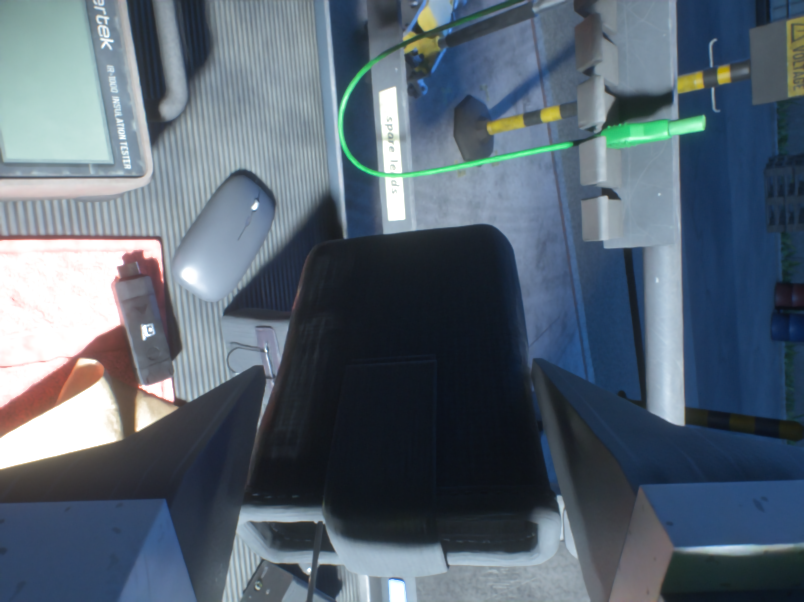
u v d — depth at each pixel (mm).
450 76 2124
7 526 76
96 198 347
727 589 76
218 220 413
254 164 461
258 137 464
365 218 1764
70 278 350
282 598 433
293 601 441
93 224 364
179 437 101
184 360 414
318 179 516
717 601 75
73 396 339
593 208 274
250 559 462
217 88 434
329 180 529
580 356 3157
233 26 444
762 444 94
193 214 419
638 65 305
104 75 308
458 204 2175
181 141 411
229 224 417
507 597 343
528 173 2636
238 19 448
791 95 1556
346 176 1697
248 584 460
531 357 2679
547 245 2806
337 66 1663
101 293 365
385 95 448
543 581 332
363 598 375
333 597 536
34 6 280
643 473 87
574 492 111
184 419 109
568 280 3015
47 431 316
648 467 88
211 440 100
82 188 301
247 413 125
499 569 343
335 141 516
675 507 78
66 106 292
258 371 136
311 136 509
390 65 441
